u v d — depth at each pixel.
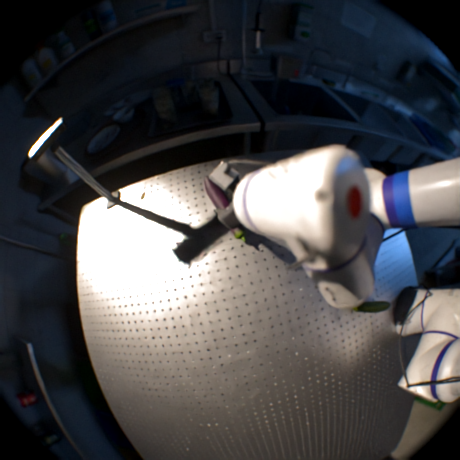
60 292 0.603
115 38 0.250
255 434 0.271
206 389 0.332
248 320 0.391
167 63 0.545
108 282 0.420
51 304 0.506
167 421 0.285
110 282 0.420
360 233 0.125
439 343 0.129
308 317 0.387
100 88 0.507
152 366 0.349
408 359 0.292
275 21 0.337
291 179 0.126
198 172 0.522
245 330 0.384
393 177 0.157
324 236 0.111
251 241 0.450
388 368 0.300
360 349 0.343
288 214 0.135
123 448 0.294
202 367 0.354
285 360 0.354
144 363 0.351
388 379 0.283
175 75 0.628
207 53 0.543
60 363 0.392
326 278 0.174
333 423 0.257
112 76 0.476
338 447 0.196
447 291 0.183
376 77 0.565
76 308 0.593
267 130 0.546
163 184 0.511
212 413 0.308
